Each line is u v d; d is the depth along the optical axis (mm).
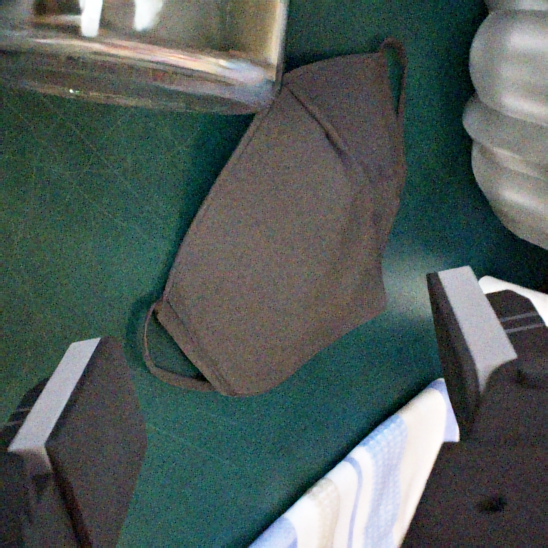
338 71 387
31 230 285
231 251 356
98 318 325
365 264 386
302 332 390
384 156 397
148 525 387
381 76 429
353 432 532
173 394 375
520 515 69
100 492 124
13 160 272
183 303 355
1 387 296
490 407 94
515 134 471
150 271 339
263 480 459
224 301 365
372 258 389
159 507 391
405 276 526
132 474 140
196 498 413
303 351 410
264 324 377
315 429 490
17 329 296
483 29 474
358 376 515
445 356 132
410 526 71
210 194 344
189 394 385
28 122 273
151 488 382
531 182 486
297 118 346
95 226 308
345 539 539
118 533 128
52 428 116
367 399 534
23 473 104
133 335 344
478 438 89
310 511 487
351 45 407
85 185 299
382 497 563
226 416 413
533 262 716
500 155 483
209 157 348
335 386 494
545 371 96
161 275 345
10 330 294
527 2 452
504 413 93
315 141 349
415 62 461
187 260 348
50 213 290
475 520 69
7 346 294
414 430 571
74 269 307
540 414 91
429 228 534
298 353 407
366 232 380
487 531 68
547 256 742
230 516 443
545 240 537
